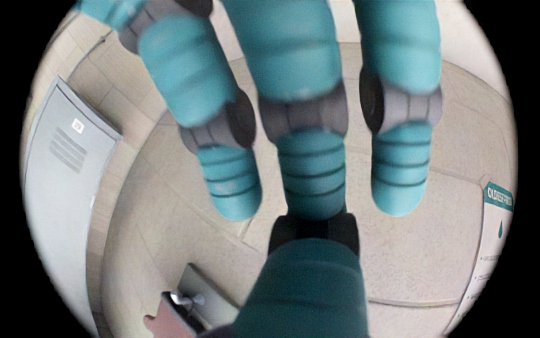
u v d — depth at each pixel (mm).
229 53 727
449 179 125
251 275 196
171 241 290
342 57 379
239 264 212
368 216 175
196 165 380
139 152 730
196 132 52
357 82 304
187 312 143
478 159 86
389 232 150
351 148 237
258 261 205
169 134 588
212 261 231
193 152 60
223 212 62
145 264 284
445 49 162
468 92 123
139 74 602
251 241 225
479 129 91
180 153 452
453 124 146
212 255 237
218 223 267
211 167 55
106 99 469
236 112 52
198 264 236
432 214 124
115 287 283
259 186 68
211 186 58
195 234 275
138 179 546
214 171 55
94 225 450
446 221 104
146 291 233
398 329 54
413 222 137
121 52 436
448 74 179
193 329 110
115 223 505
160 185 422
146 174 520
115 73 462
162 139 605
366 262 145
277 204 242
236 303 168
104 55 345
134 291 244
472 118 110
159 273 253
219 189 57
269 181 270
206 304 167
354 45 398
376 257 142
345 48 406
